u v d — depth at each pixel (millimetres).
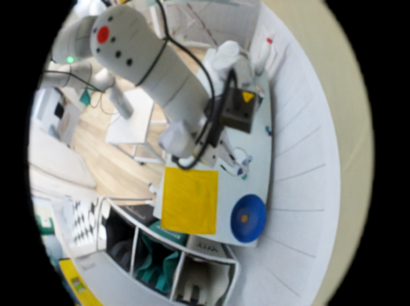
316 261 77
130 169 1120
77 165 844
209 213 348
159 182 1095
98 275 193
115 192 1045
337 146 101
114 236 464
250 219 334
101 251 331
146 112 611
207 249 502
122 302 167
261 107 455
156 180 1099
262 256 298
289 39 271
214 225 338
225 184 372
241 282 339
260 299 180
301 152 252
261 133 421
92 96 1484
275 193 362
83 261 172
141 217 549
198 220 342
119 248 423
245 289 284
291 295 91
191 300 340
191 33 2083
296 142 285
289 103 345
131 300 210
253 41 1084
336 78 53
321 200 135
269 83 570
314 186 172
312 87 184
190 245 488
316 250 97
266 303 147
